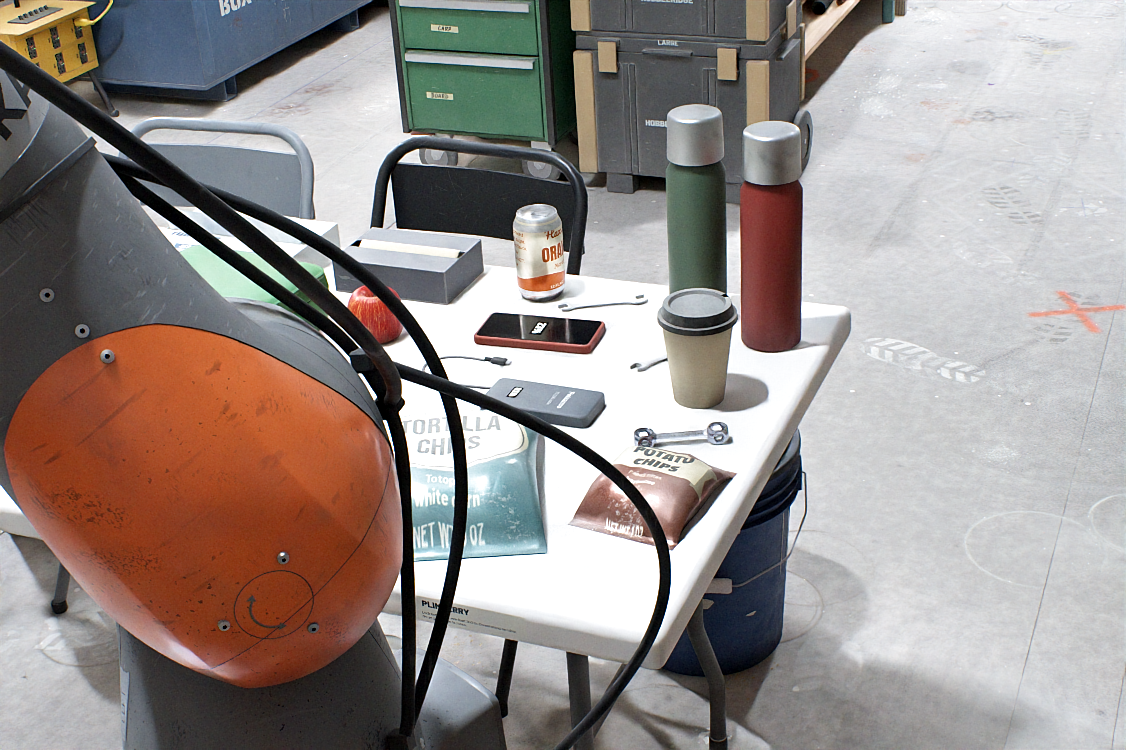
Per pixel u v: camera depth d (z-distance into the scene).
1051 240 4.058
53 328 0.680
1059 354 3.510
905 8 5.961
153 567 0.700
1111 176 4.417
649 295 2.166
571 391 1.902
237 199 0.802
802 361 1.967
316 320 0.827
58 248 0.680
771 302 1.959
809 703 2.524
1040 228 4.130
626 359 2.002
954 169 4.539
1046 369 3.452
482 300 2.186
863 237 4.150
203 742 0.851
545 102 4.436
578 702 1.804
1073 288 3.801
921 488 3.061
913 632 2.668
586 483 1.745
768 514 2.476
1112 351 3.506
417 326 0.847
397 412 0.834
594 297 2.171
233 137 5.198
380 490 0.763
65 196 0.686
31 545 3.080
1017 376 3.433
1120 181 4.381
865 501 3.033
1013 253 4.001
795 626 2.702
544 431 0.879
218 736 0.851
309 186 2.755
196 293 0.718
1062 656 2.588
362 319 2.057
